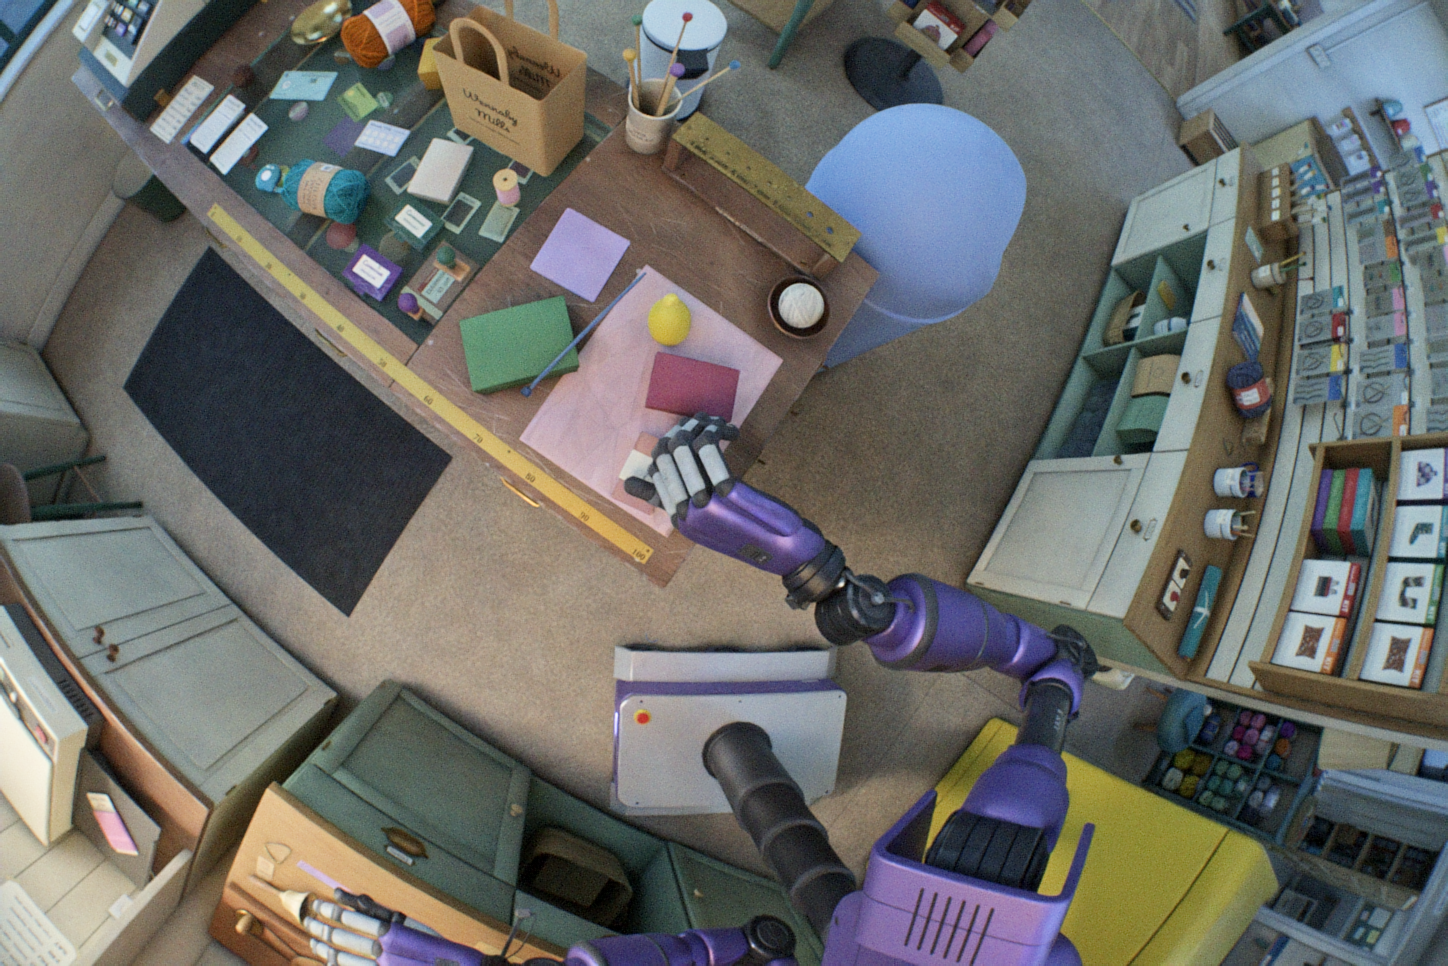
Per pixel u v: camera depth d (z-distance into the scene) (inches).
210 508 57.94
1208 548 50.10
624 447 34.86
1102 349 78.86
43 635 23.37
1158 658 48.25
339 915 21.70
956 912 15.58
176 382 57.15
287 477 60.93
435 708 63.40
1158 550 48.26
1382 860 56.01
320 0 31.13
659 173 36.38
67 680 23.07
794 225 33.71
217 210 29.24
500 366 30.90
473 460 66.73
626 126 34.30
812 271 37.24
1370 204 41.54
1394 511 27.50
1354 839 63.35
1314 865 81.54
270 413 60.71
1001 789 21.33
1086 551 59.12
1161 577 47.75
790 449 75.31
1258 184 60.89
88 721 22.47
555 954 31.86
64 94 30.52
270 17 30.03
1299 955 41.57
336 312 31.31
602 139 35.83
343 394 63.24
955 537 80.03
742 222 36.81
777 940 33.47
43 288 44.85
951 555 79.73
